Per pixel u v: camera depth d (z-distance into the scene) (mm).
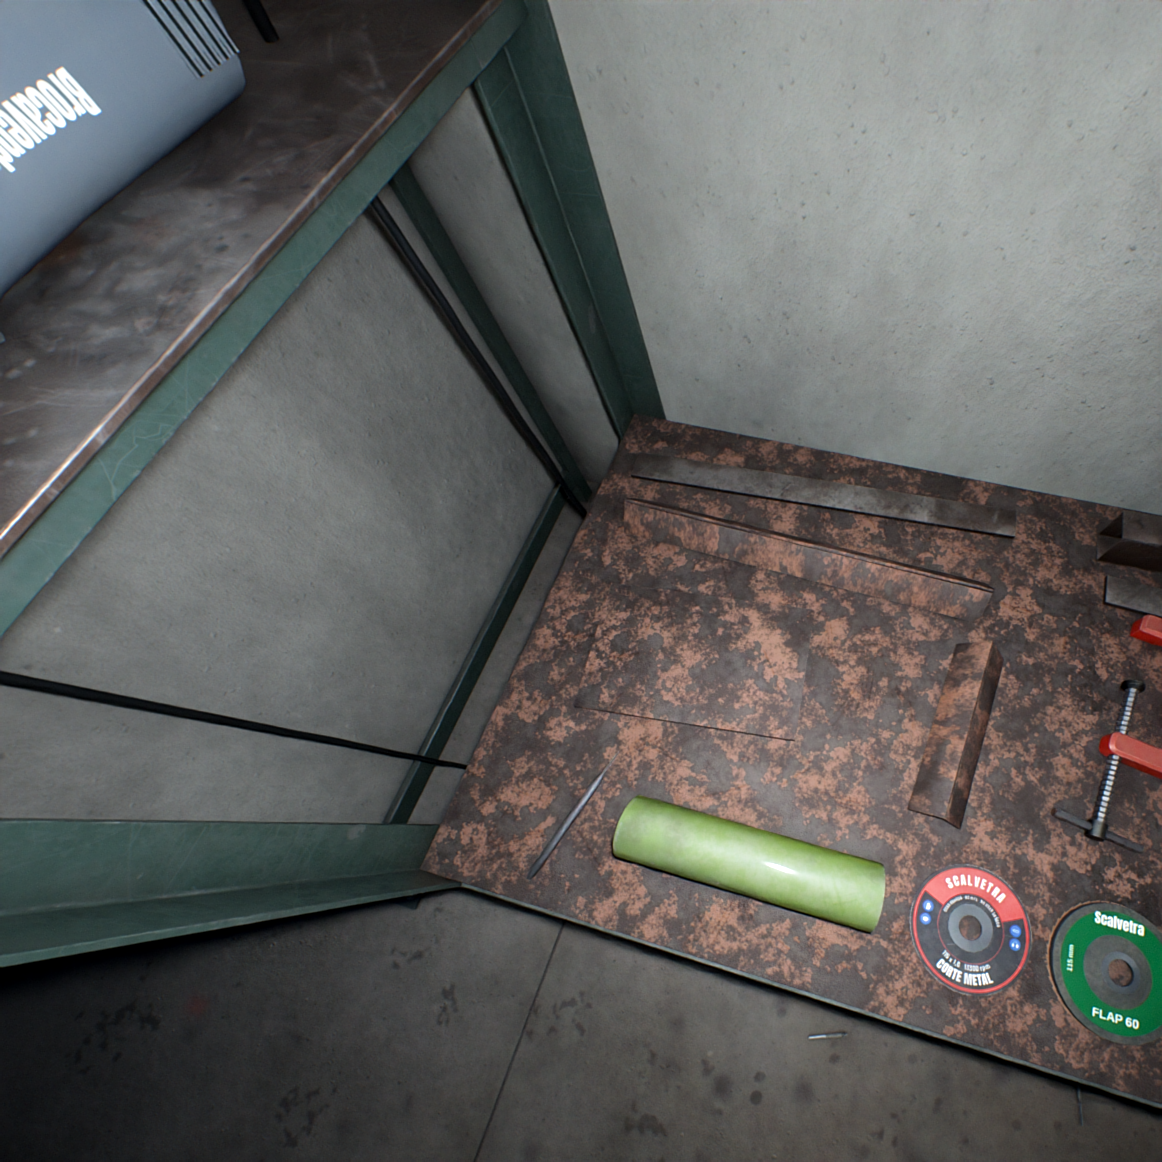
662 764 428
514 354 592
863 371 494
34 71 150
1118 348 412
